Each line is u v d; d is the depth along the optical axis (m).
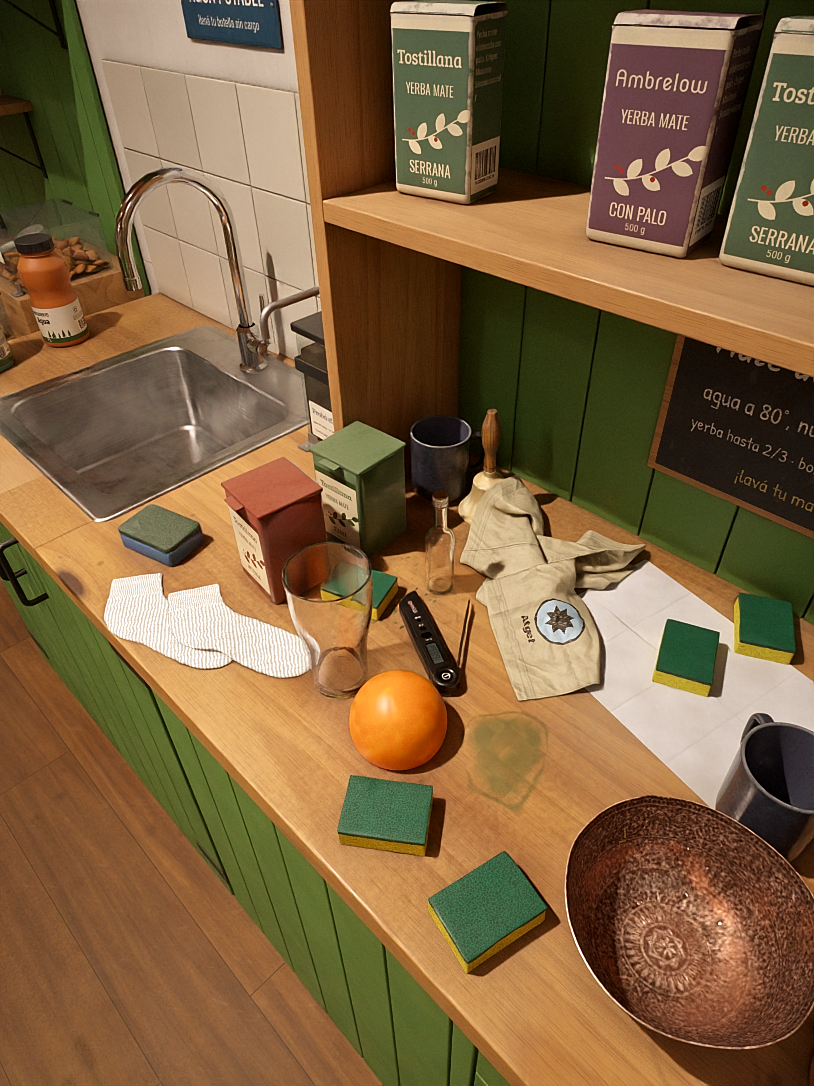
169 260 1.555
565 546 0.913
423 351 0.991
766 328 0.502
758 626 0.809
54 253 1.374
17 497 1.068
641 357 0.835
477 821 0.666
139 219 1.588
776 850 0.599
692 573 0.912
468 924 0.575
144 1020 1.339
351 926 0.779
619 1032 0.537
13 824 1.641
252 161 1.187
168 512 0.980
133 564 0.949
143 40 1.263
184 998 1.365
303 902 0.912
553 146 0.789
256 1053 1.295
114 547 0.976
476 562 0.917
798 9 0.581
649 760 0.710
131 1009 1.353
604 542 0.952
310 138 0.733
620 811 0.594
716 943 0.578
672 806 0.595
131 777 1.726
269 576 0.854
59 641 1.458
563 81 0.746
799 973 0.512
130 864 1.564
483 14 0.677
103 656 1.133
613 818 0.594
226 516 1.022
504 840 0.652
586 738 0.731
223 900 1.501
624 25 0.562
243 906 1.368
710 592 0.885
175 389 1.486
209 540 0.983
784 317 0.515
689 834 0.602
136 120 1.383
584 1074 0.518
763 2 0.595
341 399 0.921
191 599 0.888
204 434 1.513
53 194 1.814
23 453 1.154
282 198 1.177
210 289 1.487
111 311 1.590
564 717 0.751
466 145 0.700
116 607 0.883
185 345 1.444
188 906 1.494
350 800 0.659
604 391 0.895
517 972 0.569
